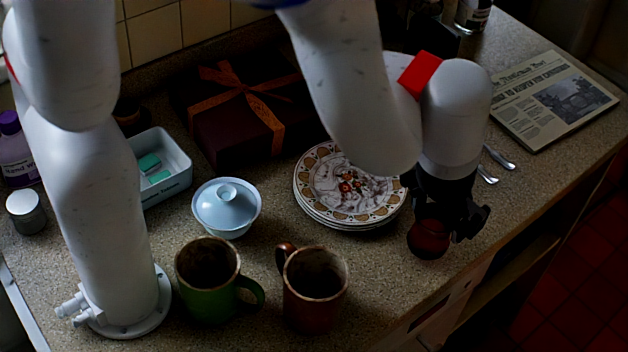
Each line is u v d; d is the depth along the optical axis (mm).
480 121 626
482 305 1360
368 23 528
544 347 1786
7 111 851
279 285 841
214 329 787
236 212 836
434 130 645
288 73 1065
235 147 942
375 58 532
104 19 477
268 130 964
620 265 2017
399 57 641
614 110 1165
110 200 587
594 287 1948
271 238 895
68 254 846
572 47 2356
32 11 440
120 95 1048
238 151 952
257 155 984
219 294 731
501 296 1708
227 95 1011
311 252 777
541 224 1269
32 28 452
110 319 757
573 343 1799
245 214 841
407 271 872
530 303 1894
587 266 2007
